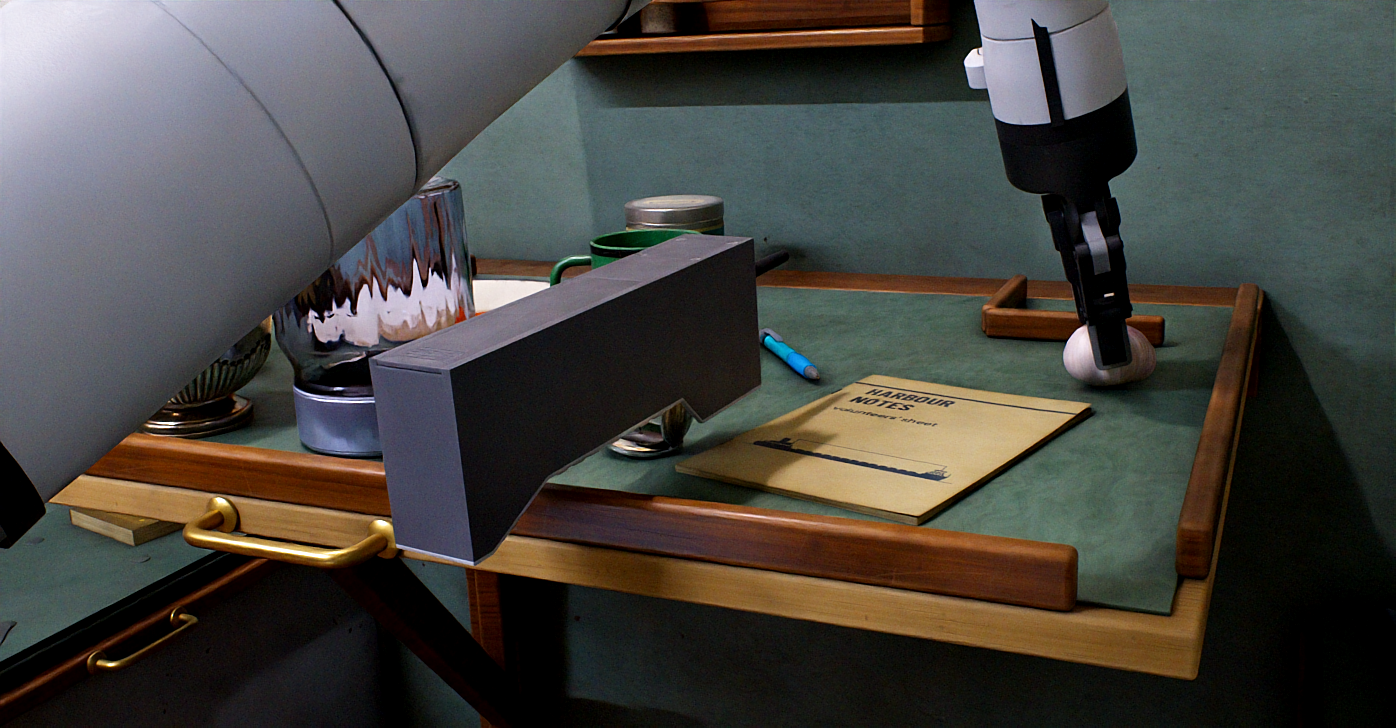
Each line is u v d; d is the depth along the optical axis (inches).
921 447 28.88
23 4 11.19
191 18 11.06
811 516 23.11
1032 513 25.31
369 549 26.31
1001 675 50.46
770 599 23.55
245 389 36.94
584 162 52.39
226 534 27.18
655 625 56.70
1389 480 42.89
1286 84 41.22
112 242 10.53
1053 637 21.47
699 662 56.22
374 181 12.35
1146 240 44.17
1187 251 43.71
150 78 10.79
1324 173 41.40
